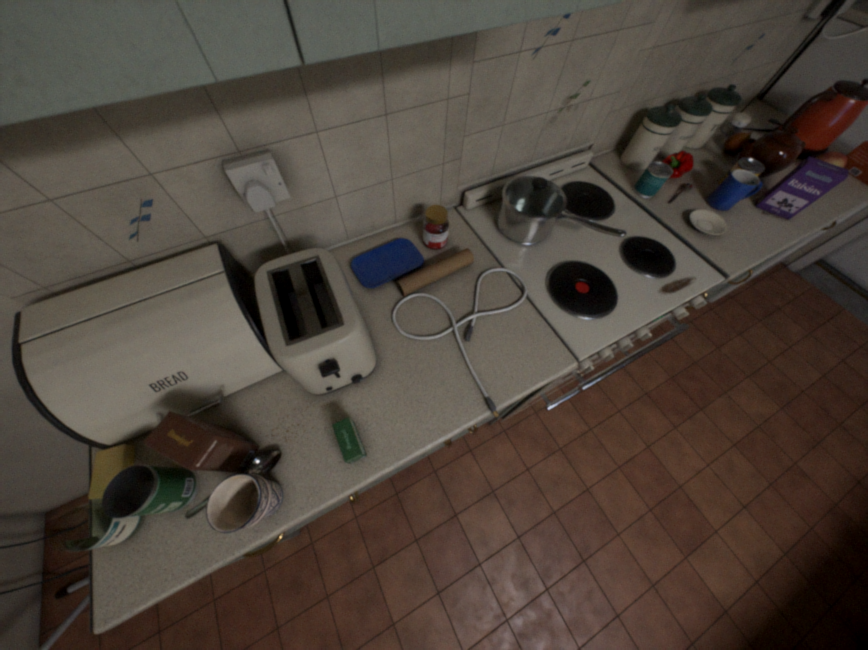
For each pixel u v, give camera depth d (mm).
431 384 670
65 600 1161
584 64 760
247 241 713
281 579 1207
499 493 1369
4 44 192
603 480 1403
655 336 1772
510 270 821
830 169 832
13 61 199
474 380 677
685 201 981
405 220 901
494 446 1464
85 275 604
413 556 1252
